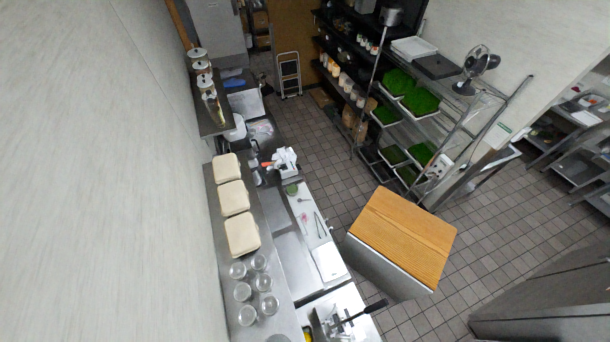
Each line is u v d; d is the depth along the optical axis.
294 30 3.548
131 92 0.687
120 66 0.669
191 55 1.878
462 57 1.819
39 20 0.399
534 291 1.792
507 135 1.682
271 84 4.626
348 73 2.893
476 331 2.029
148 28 1.136
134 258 0.447
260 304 0.910
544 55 1.359
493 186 3.116
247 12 4.622
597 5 1.119
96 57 0.551
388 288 2.155
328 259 1.631
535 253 2.557
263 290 0.853
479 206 2.923
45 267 0.274
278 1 3.160
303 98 4.338
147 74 0.890
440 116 2.189
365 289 2.323
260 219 1.138
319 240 1.734
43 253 0.277
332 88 4.226
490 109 1.742
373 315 2.185
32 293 0.251
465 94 1.589
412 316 2.181
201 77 1.798
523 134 1.618
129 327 0.376
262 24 4.982
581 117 2.654
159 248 0.553
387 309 2.216
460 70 1.739
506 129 1.676
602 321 1.149
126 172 0.518
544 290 1.702
